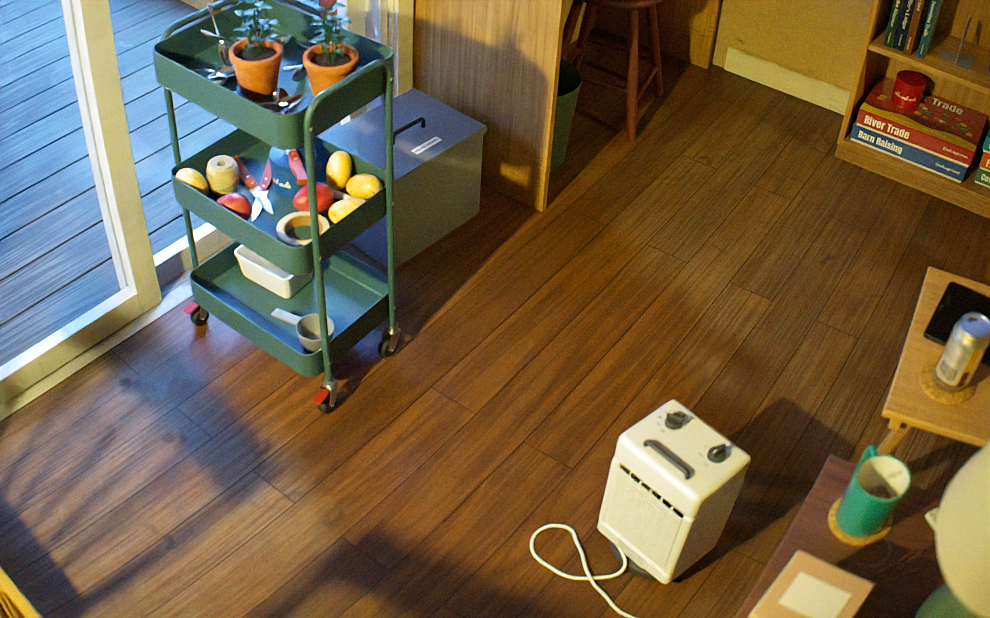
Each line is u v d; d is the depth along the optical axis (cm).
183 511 172.4
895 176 290.7
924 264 255.7
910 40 272.7
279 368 211.9
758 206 277.3
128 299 214.4
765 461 195.5
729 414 207.9
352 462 190.4
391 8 262.0
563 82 290.5
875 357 223.8
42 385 194.5
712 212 273.9
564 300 239.4
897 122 283.6
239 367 210.7
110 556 157.6
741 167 294.2
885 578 104.7
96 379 200.4
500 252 254.1
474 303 236.6
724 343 228.2
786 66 332.2
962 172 275.2
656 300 241.0
